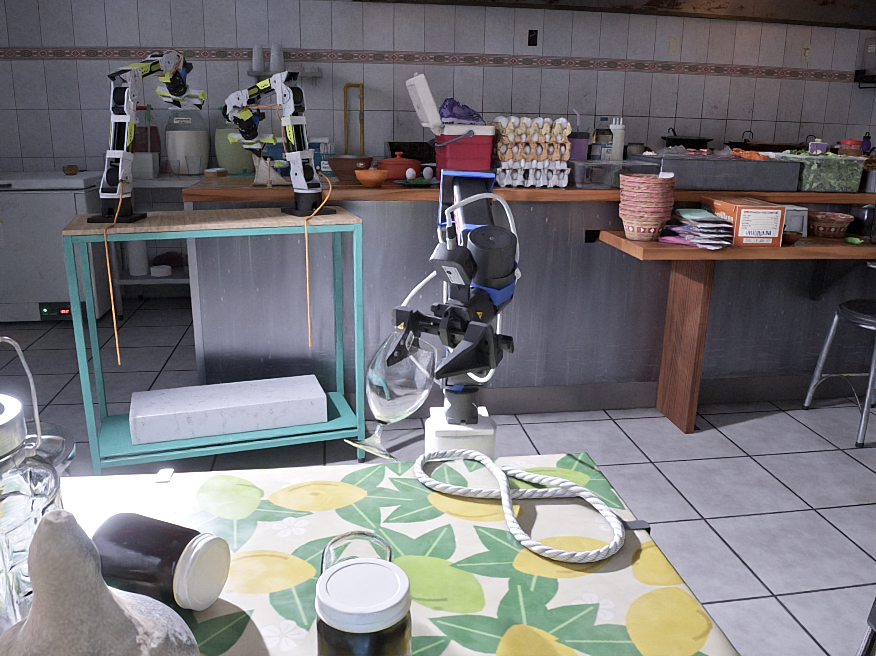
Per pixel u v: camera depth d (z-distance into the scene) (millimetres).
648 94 5012
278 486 950
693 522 2275
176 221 2281
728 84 5074
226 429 2492
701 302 2763
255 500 914
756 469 2627
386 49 4678
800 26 5029
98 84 4479
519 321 2973
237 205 2679
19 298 4125
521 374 3042
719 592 1932
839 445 2828
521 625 696
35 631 457
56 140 4534
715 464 2664
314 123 4744
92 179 4148
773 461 2690
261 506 900
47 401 3122
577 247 2920
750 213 2586
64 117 4503
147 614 509
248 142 2656
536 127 2824
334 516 882
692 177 2897
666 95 5032
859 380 3305
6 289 4100
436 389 3005
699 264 2766
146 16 4410
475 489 929
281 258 2759
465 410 1270
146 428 2397
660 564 795
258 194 2650
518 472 977
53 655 450
